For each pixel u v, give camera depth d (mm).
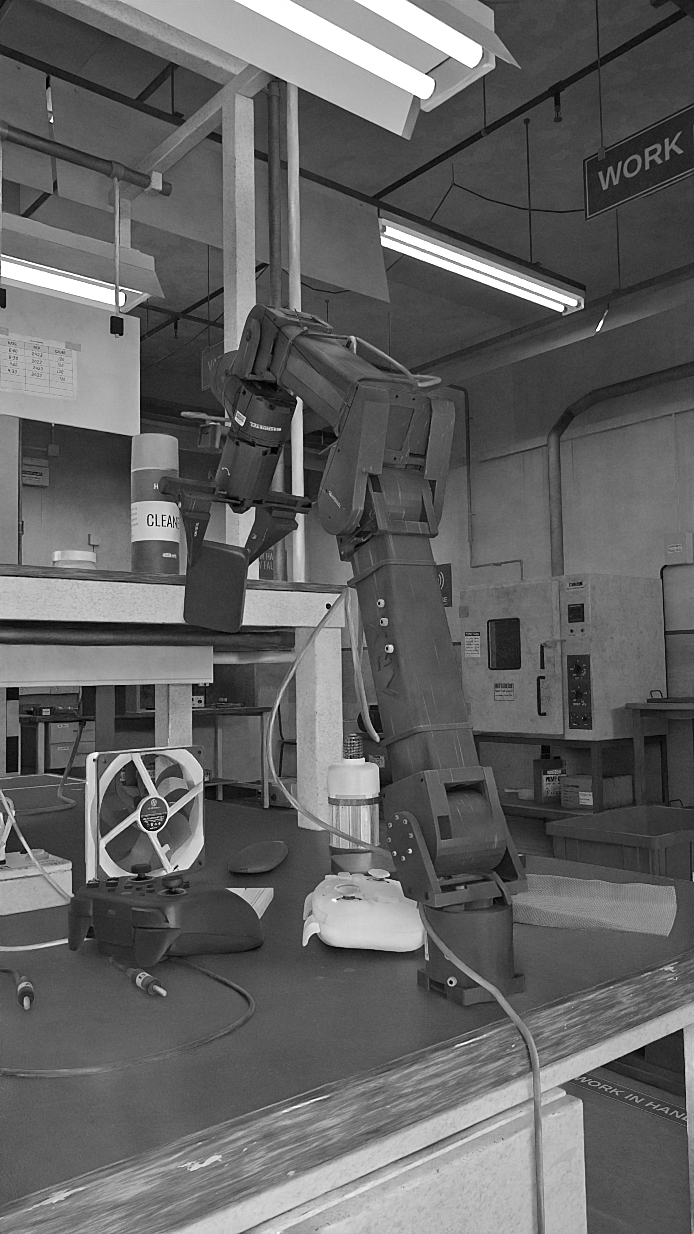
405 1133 604
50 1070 521
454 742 680
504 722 5417
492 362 4845
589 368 6047
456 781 663
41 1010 625
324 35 1158
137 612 1171
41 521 6729
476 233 5239
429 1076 539
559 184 4729
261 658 1503
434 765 664
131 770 7050
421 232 3607
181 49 1526
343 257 3290
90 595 1133
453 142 4339
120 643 1277
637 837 2463
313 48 1199
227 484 966
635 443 5770
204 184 2956
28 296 1664
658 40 3661
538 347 4610
